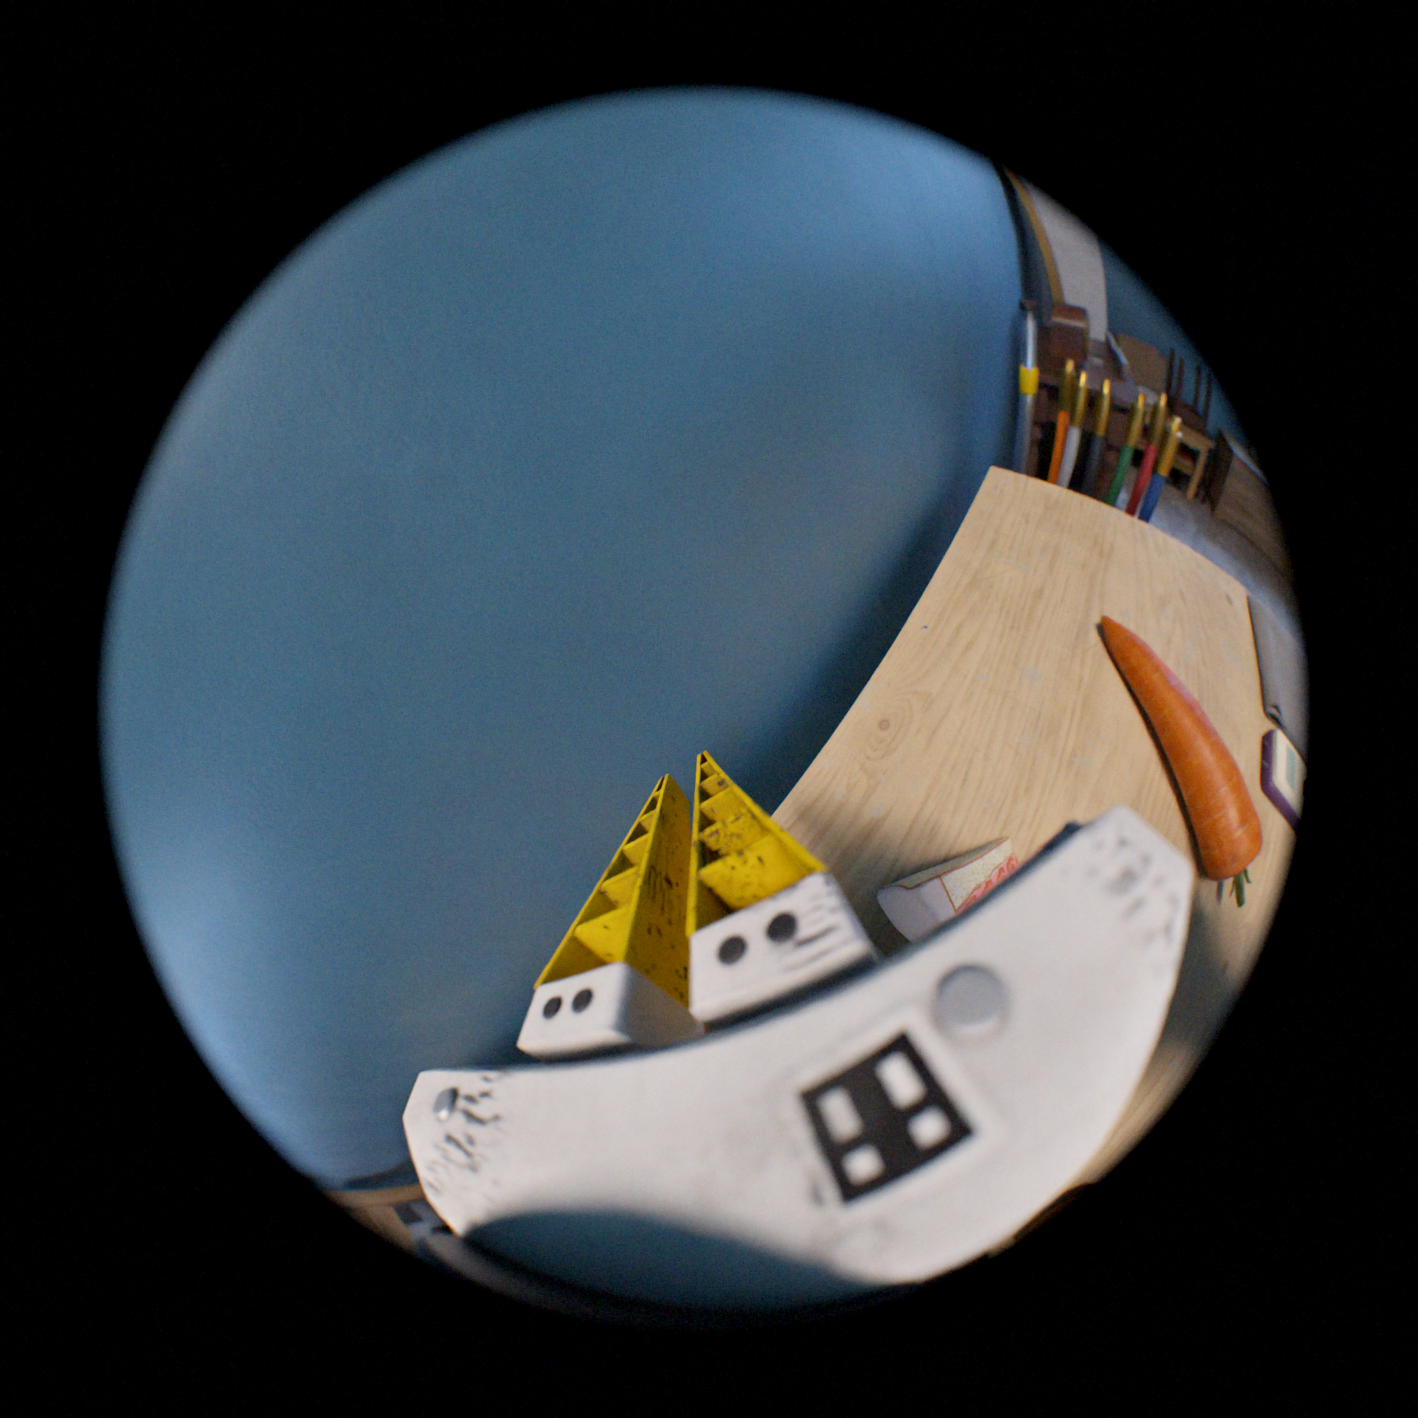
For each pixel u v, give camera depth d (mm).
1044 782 188
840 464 197
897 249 114
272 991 71
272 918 73
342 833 96
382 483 66
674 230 65
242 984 55
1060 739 192
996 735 220
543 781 161
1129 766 153
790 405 148
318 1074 95
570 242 53
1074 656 206
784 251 90
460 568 96
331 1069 106
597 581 134
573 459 102
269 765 67
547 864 189
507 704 131
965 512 469
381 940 123
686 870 91
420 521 80
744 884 60
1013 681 228
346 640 78
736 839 73
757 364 123
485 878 160
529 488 98
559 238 51
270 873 72
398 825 114
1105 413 180
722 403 125
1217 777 78
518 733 140
